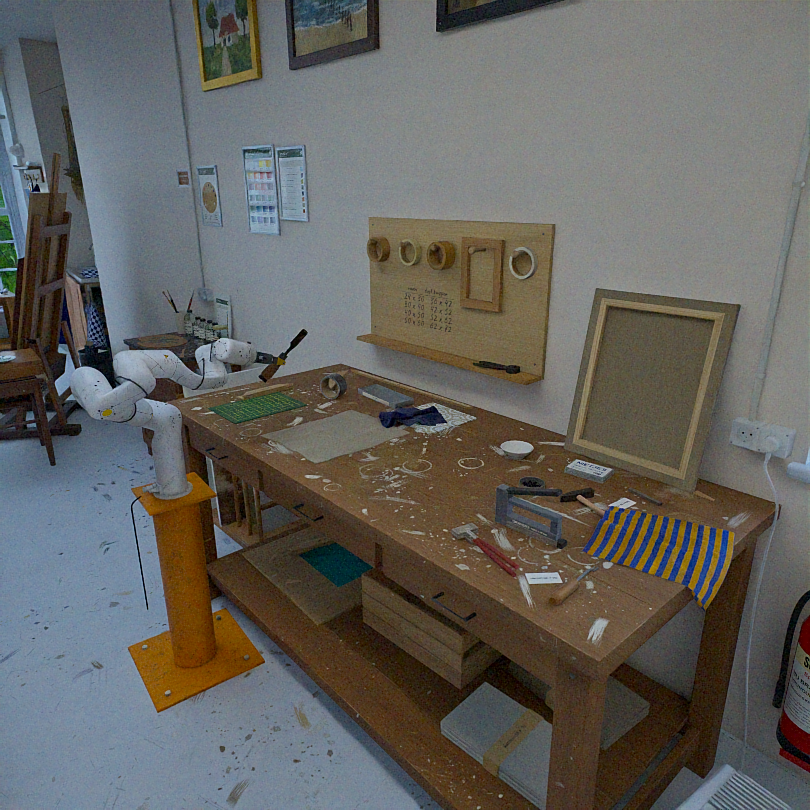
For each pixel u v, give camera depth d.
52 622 2.559
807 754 1.555
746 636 1.777
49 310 4.697
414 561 1.428
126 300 5.013
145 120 3.981
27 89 5.758
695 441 1.665
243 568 2.586
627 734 1.798
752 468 1.659
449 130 2.165
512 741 1.725
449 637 1.932
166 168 3.914
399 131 2.344
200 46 3.226
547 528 1.451
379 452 1.951
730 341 1.603
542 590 1.277
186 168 3.712
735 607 1.673
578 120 1.805
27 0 4.512
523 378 2.055
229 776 1.884
